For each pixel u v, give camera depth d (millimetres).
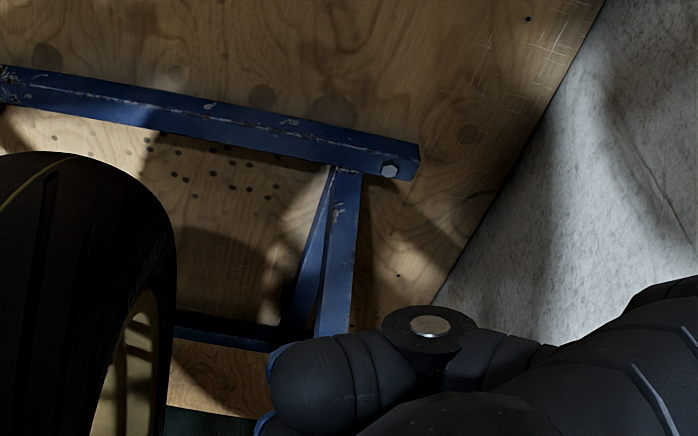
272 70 458
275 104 481
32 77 435
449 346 112
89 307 194
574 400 52
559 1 412
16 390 148
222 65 454
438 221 579
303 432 110
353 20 428
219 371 782
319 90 472
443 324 119
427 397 58
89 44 433
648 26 357
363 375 109
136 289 244
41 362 161
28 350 160
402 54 449
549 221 456
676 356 56
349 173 501
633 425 50
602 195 389
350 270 466
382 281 644
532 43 439
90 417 178
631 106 369
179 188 546
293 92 473
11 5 401
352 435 124
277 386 110
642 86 359
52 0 402
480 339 113
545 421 50
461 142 510
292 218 575
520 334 467
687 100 312
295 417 108
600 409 51
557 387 56
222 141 476
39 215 204
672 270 306
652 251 327
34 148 506
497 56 449
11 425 141
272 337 691
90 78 453
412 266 627
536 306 451
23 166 236
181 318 673
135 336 447
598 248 383
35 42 427
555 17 422
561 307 415
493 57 449
